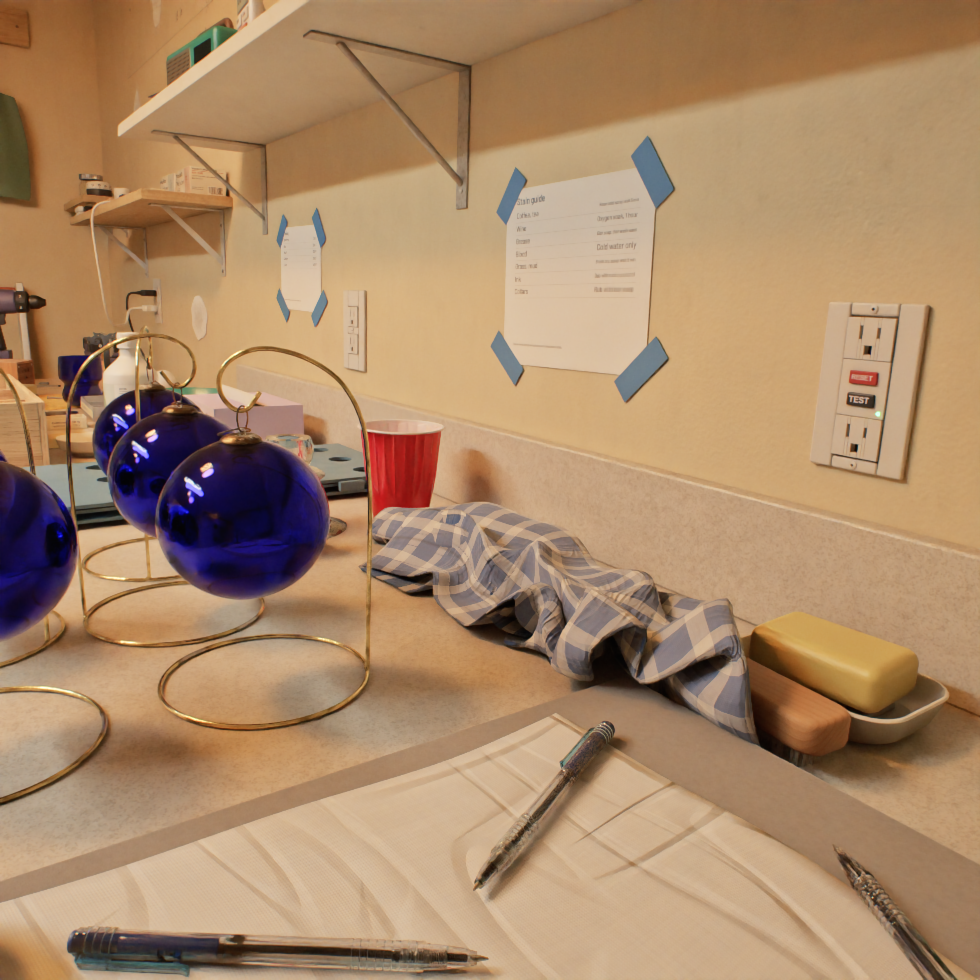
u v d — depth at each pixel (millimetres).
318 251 1263
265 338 1501
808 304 582
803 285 583
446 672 532
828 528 567
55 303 2560
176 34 1769
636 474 717
